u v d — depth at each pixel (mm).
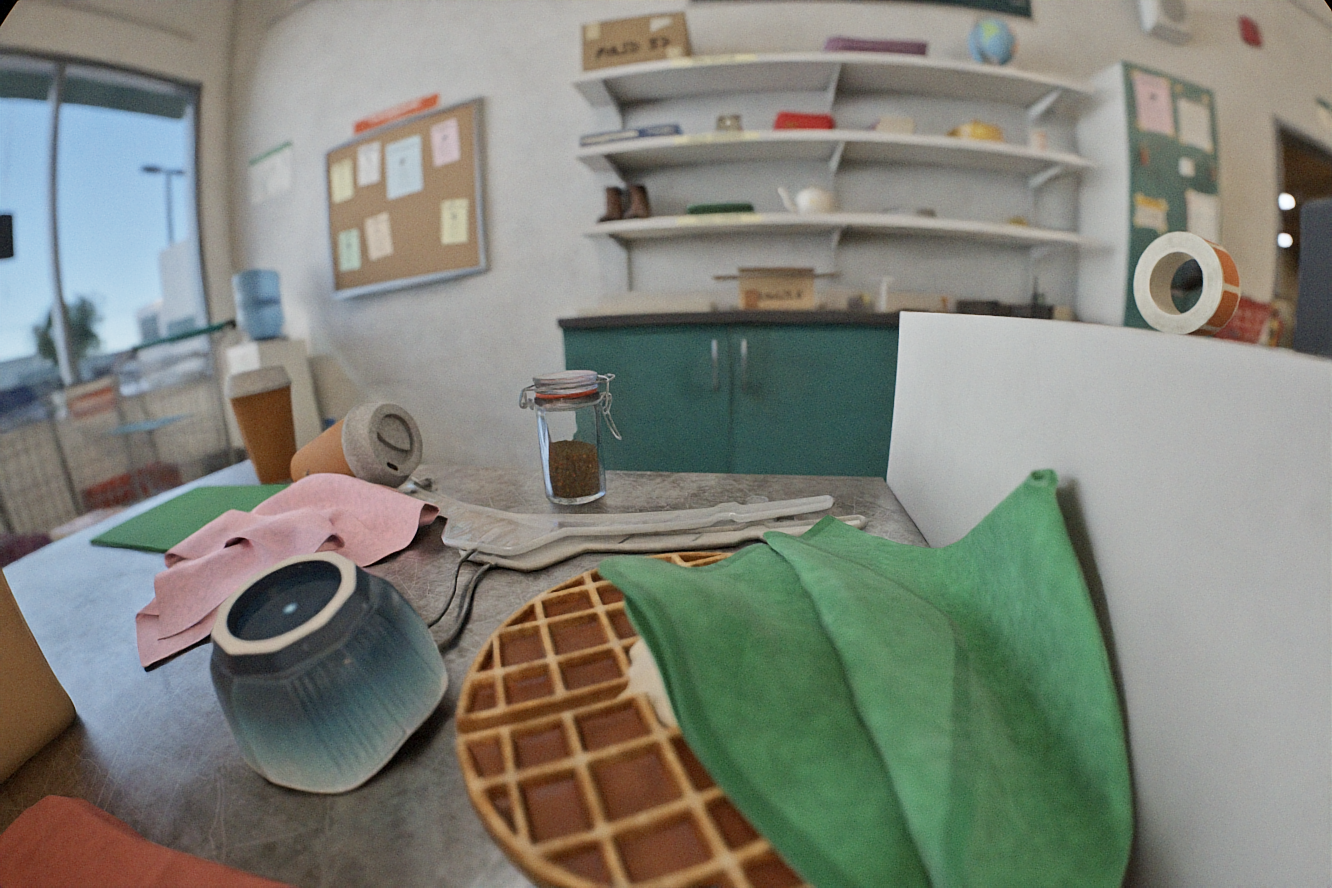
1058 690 119
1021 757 115
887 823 92
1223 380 70
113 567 236
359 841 104
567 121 1767
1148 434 97
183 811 94
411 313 2176
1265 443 59
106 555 252
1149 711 85
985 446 202
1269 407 58
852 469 1571
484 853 107
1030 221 1550
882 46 1249
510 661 173
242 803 105
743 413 1578
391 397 2351
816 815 97
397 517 303
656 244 1886
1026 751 116
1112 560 110
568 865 97
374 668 131
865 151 1507
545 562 263
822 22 1459
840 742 118
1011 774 109
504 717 143
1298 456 50
